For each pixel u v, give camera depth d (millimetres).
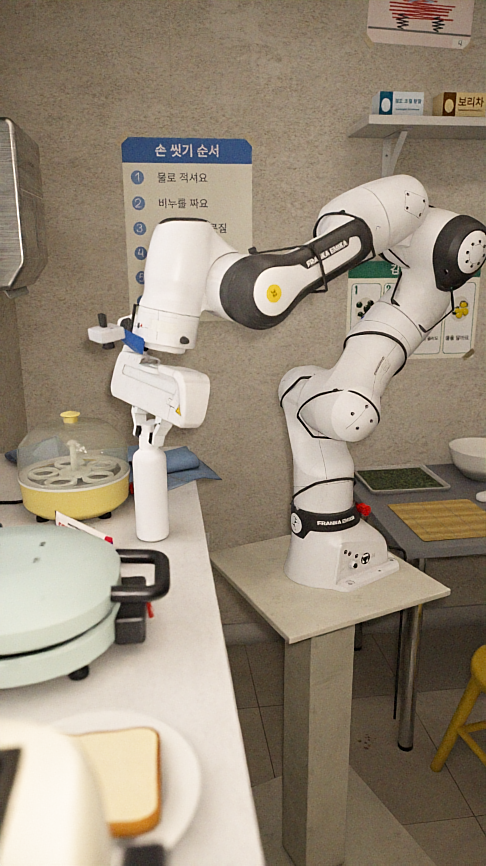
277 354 1972
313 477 1141
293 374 1185
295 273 868
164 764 537
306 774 1296
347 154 1845
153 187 1798
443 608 2283
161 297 880
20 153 1339
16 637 608
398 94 1693
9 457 1382
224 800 517
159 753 530
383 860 1411
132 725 579
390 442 2098
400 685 2001
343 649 1251
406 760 1705
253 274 835
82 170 1765
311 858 1354
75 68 1698
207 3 1699
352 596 1148
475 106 1718
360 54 1780
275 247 1887
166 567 736
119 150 1764
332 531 1158
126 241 1826
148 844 294
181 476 1260
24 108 1708
